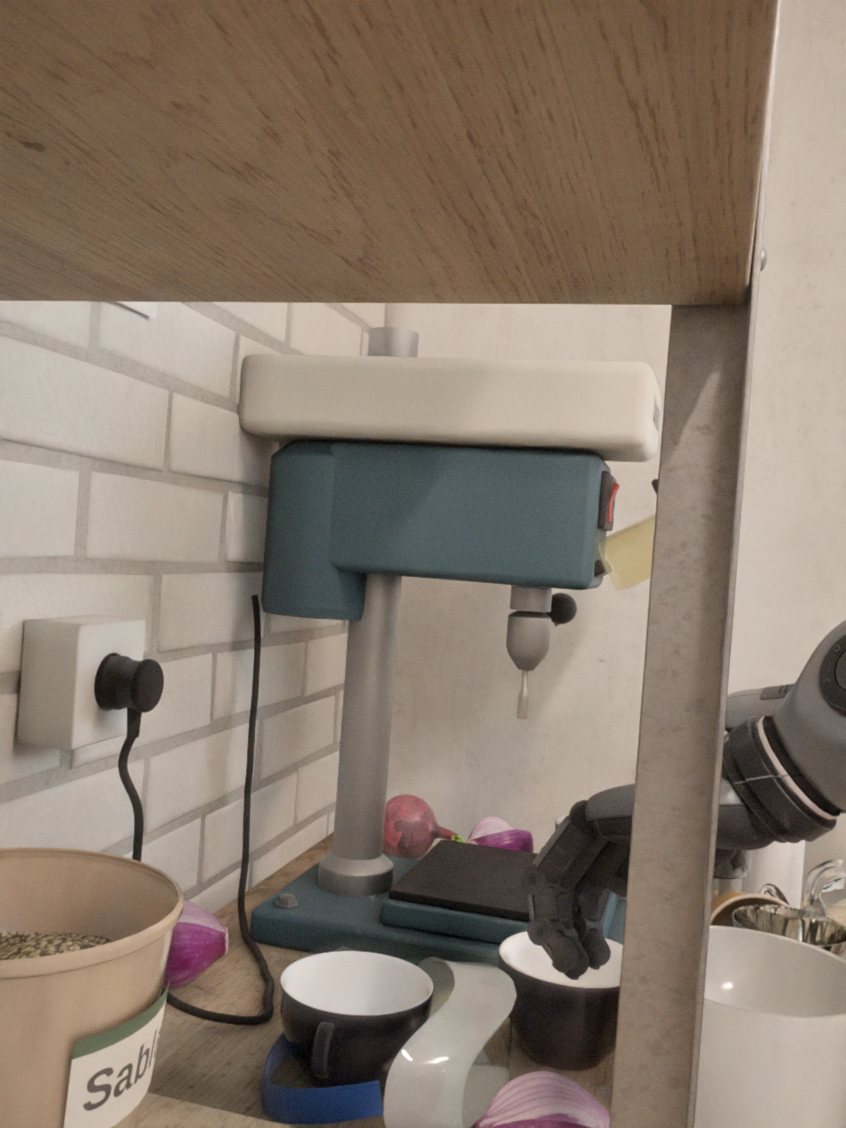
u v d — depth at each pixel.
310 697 1.214
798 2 1.225
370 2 0.216
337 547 0.961
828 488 1.215
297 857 1.181
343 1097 0.609
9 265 0.463
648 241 0.363
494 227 0.360
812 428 1.220
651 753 0.454
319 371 0.950
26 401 0.681
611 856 0.608
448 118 0.272
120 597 0.807
